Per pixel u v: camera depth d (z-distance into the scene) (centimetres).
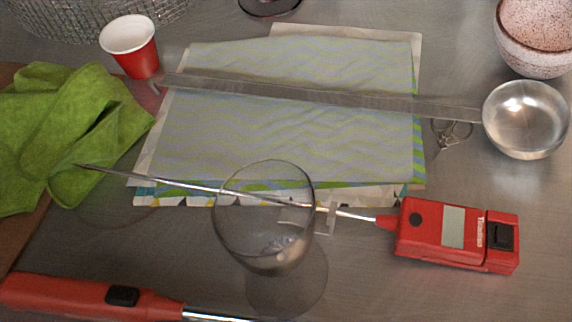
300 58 58.6
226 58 59.0
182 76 54.6
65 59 59.3
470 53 61.2
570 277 45.0
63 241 46.0
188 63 58.4
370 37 62.3
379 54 59.6
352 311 42.8
